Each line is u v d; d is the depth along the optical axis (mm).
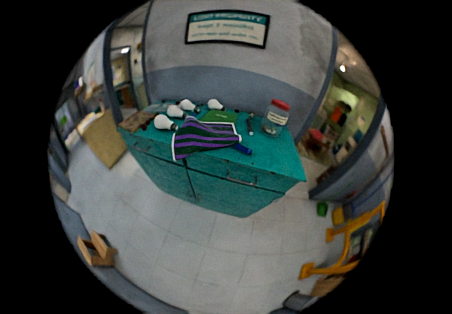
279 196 404
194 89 529
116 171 1029
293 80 347
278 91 421
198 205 905
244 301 258
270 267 555
